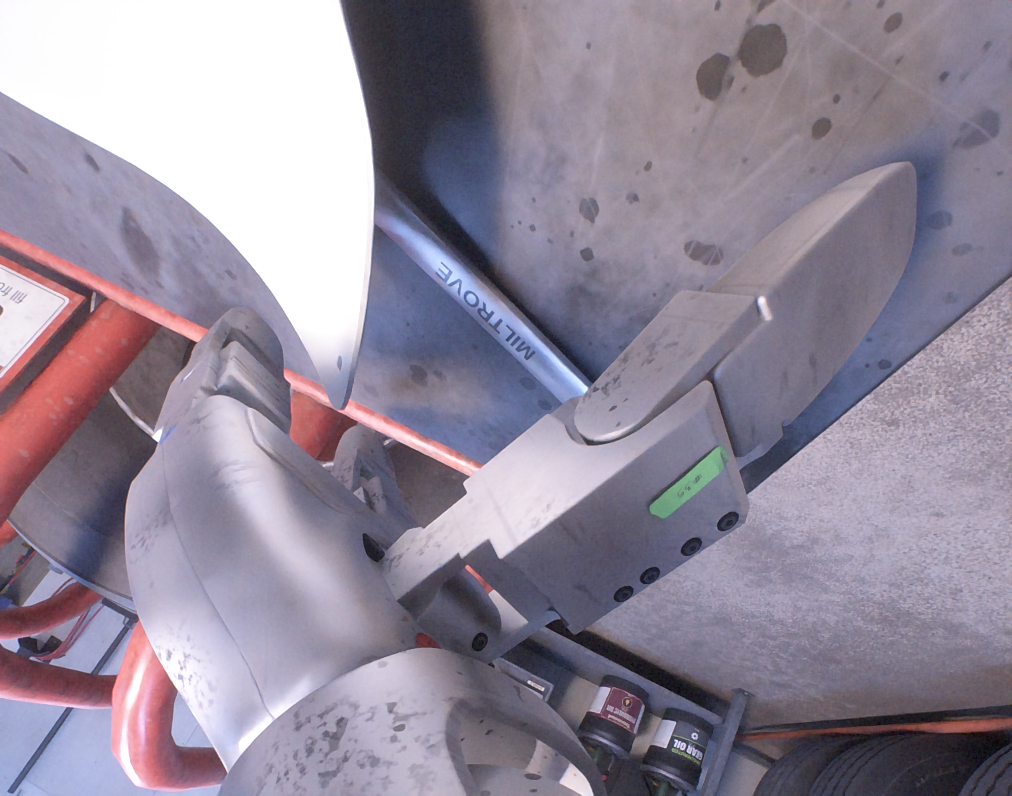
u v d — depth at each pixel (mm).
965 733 2011
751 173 96
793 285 70
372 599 76
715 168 98
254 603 75
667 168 102
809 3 76
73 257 242
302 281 132
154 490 94
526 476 80
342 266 116
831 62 80
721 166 97
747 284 72
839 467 1224
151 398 845
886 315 106
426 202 132
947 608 1463
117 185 183
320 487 101
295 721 58
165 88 121
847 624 1755
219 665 75
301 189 119
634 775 3160
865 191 70
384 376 207
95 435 713
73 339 550
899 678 1893
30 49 116
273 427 106
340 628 71
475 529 82
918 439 1073
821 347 77
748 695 2695
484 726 82
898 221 75
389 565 91
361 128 87
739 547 1668
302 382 534
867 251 73
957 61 74
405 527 170
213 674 75
